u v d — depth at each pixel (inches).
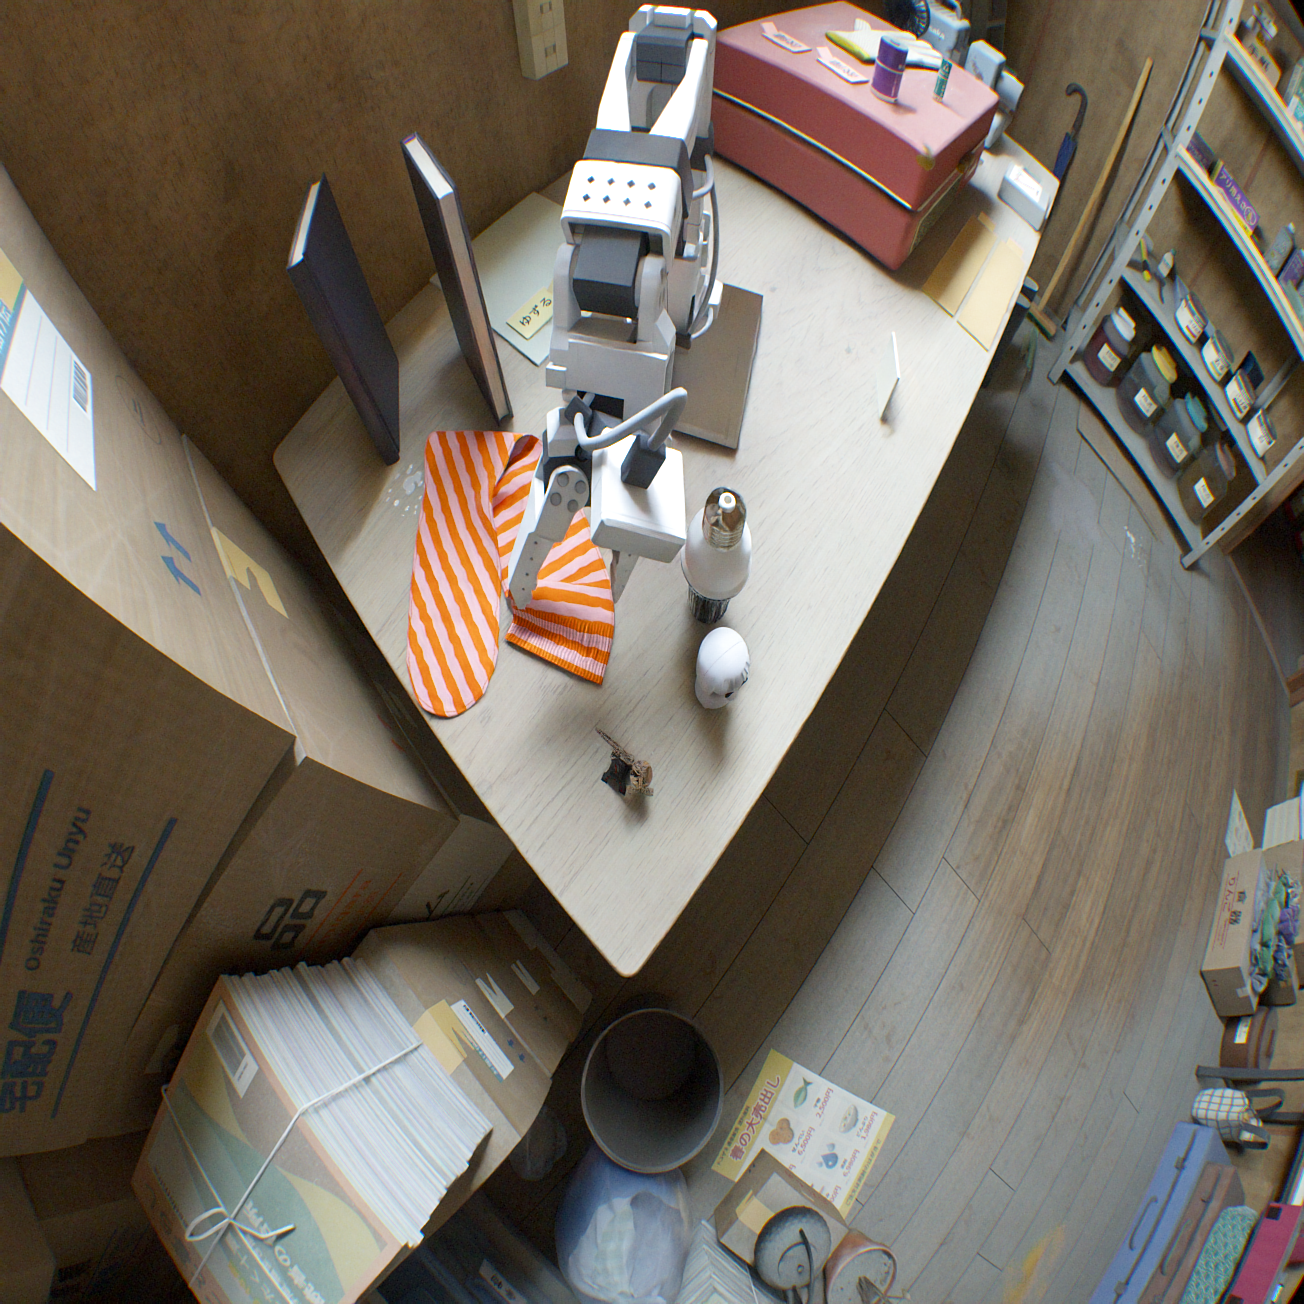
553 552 16.56
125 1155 8.67
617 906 13.80
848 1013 39.10
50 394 4.49
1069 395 57.93
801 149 19.02
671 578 16.33
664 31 8.48
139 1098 8.93
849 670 47.37
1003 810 43.03
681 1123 32.38
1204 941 35.15
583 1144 36.73
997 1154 33.28
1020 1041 36.48
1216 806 39.94
